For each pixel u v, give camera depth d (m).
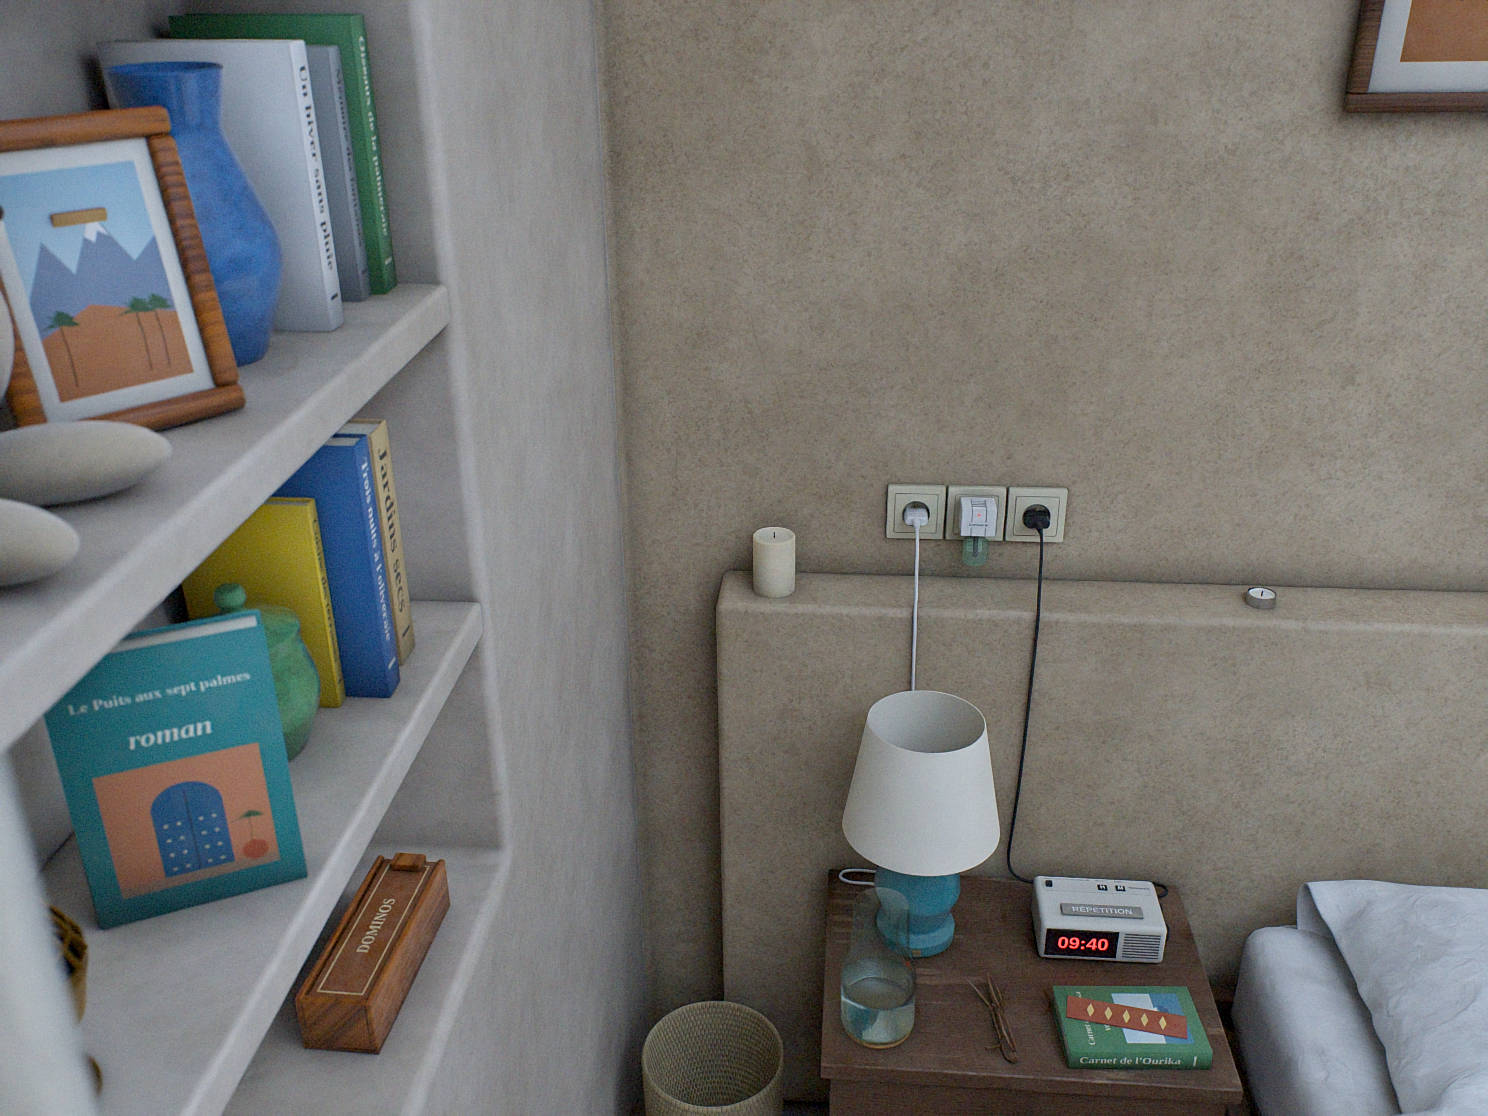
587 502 1.737
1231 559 1.940
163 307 0.806
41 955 0.220
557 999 1.640
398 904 1.255
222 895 0.882
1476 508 1.877
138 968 0.828
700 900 2.285
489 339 1.255
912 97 1.709
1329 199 1.720
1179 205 1.738
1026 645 1.892
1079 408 1.863
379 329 1.011
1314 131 1.687
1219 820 1.988
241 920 0.866
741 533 1.987
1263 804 1.970
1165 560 1.949
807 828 2.057
